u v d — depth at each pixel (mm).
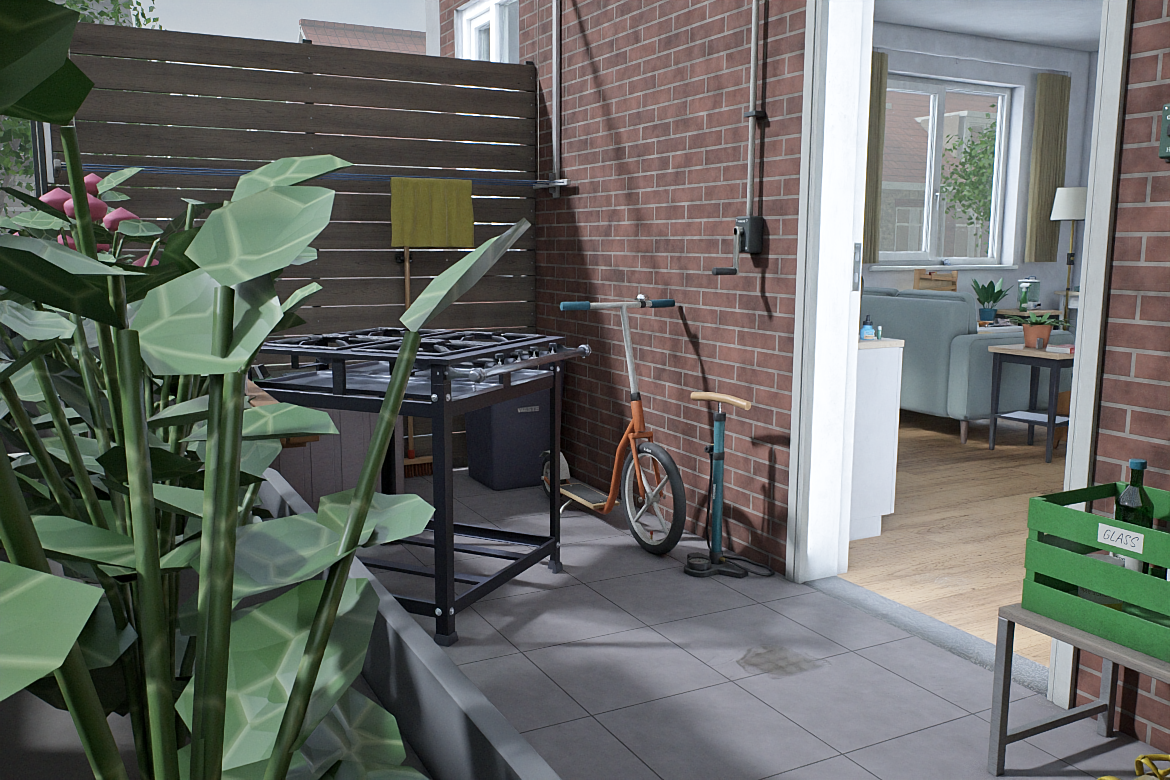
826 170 2985
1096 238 2163
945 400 5447
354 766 141
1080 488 2020
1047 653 2629
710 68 3419
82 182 197
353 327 4416
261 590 131
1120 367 2150
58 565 498
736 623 2829
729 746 2135
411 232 4216
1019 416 5120
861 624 2825
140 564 125
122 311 180
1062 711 2302
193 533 263
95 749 98
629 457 3539
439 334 3201
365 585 154
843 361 3120
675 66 3610
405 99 4387
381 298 4458
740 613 2906
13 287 126
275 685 141
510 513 3974
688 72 3539
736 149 3318
